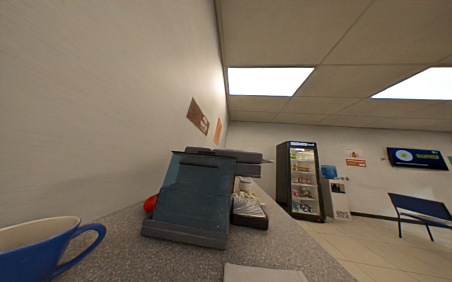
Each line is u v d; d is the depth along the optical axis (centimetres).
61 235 13.3
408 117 215.4
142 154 39.0
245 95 195.7
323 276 18.3
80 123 22.9
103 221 26.9
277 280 16.3
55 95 19.4
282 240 26.3
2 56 14.8
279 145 256.4
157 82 41.3
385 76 133.3
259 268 17.9
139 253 19.2
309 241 26.9
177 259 18.8
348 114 225.6
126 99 31.2
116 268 16.4
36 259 11.8
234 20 94.8
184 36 54.0
